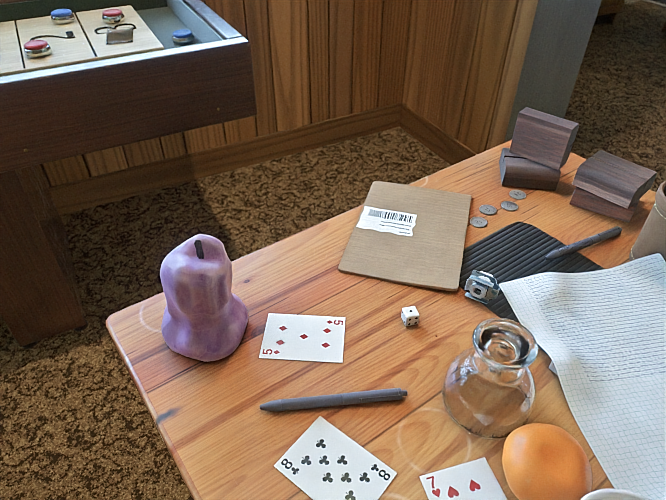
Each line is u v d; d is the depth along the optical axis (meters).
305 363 0.538
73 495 1.177
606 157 0.734
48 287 1.399
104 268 1.754
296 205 2.034
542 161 0.776
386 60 2.285
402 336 0.566
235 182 2.157
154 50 1.240
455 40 2.006
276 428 0.482
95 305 1.624
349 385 0.518
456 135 2.177
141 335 0.566
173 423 0.485
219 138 2.120
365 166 2.255
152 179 2.076
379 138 2.446
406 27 2.235
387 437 0.475
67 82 1.056
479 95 1.981
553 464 0.409
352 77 2.256
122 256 1.801
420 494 0.436
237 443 0.470
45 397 1.371
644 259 0.621
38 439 1.280
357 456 0.460
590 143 2.415
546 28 1.702
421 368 0.534
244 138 2.175
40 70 1.055
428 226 0.707
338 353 0.547
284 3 1.924
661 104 2.735
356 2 2.057
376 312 0.593
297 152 2.337
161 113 1.186
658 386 0.512
